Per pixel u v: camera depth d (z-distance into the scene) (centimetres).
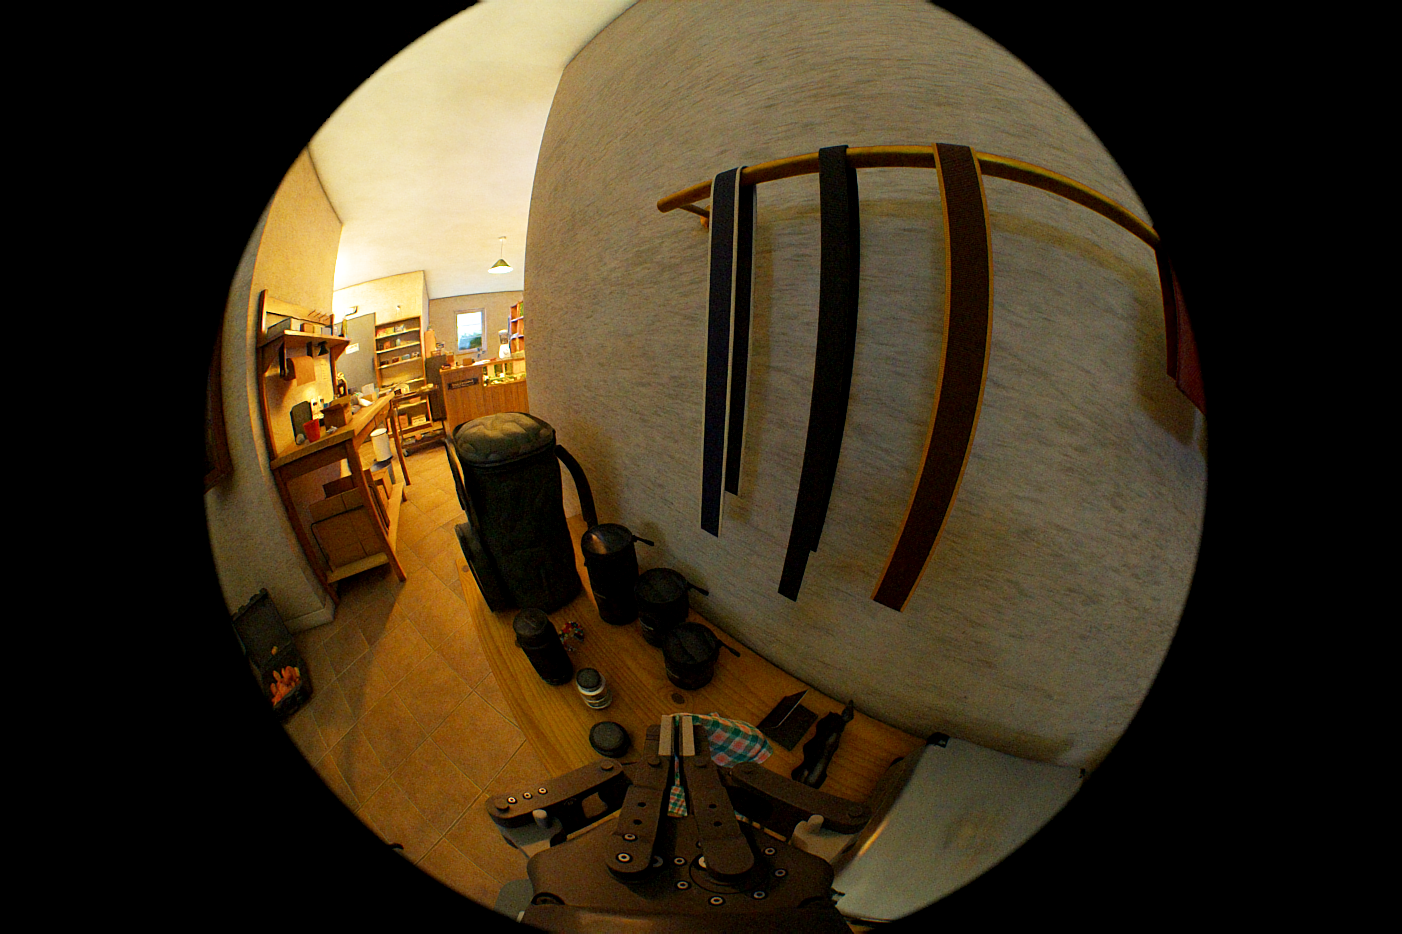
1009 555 21.2
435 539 147.0
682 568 63.3
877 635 34.8
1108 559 10.6
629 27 25.3
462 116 56.3
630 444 64.9
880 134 17.8
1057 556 16.6
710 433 35.2
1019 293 15.7
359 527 91.4
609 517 82.2
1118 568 9.1
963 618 25.6
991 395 20.9
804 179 26.4
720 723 13.7
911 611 30.8
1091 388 12.0
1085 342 11.4
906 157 13.3
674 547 63.2
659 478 60.4
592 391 71.6
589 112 48.1
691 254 41.2
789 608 45.3
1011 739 16.1
